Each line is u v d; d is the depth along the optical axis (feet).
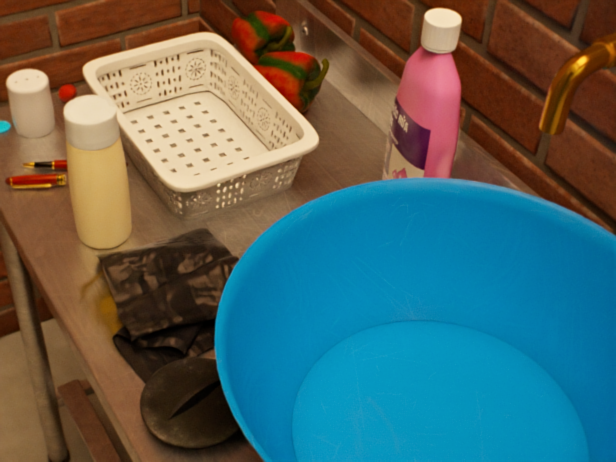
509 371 2.938
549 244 2.918
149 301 2.968
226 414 2.703
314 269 2.906
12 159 3.614
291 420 2.757
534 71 3.042
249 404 2.516
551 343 2.949
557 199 3.150
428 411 2.807
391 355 2.962
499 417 2.804
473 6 3.205
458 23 2.935
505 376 2.922
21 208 3.407
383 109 3.804
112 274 3.092
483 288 3.043
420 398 2.842
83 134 2.933
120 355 2.921
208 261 3.170
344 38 3.904
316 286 2.924
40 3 4.710
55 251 3.250
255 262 2.686
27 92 3.571
